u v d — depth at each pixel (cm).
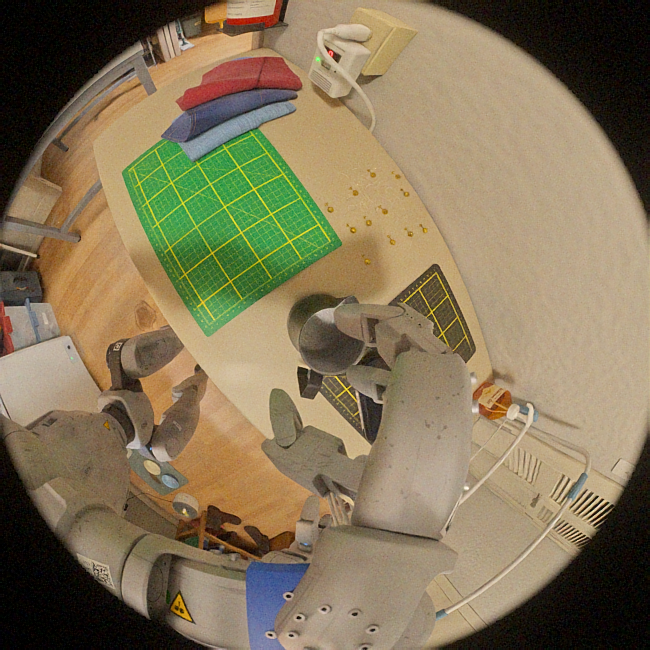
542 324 26.7
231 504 120.1
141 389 38.6
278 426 11.4
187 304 28.9
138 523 74.6
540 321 26.9
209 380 107.4
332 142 30.3
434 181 30.7
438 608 34.6
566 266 17.3
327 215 32.1
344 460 8.9
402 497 5.5
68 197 60.7
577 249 14.2
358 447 39.3
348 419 37.3
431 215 37.5
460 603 9.4
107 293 85.8
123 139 19.7
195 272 28.6
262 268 30.8
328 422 37.0
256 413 33.9
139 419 33.6
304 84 26.5
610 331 12.2
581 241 13.0
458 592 38.9
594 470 14.5
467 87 11.8
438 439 6.2
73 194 62.2
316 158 30.2
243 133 26.3
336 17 9.1
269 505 126.7
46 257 62.1
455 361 8.4
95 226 75.9
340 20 9.7
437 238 37.1
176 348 53.4
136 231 25.2
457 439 6.0
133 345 36.8
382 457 6.8
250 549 131.2
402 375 8.8
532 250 22.0
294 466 9.1
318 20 10.7
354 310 15.8
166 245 26.8
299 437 11.0
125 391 33.0
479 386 45.4
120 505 16.9
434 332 39.0
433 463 5.8
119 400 30.5
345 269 34.0
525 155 13.5
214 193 27.3
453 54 8.1
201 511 115.6
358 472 8.2
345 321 16.2
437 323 38.9
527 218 19.8
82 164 58.1
